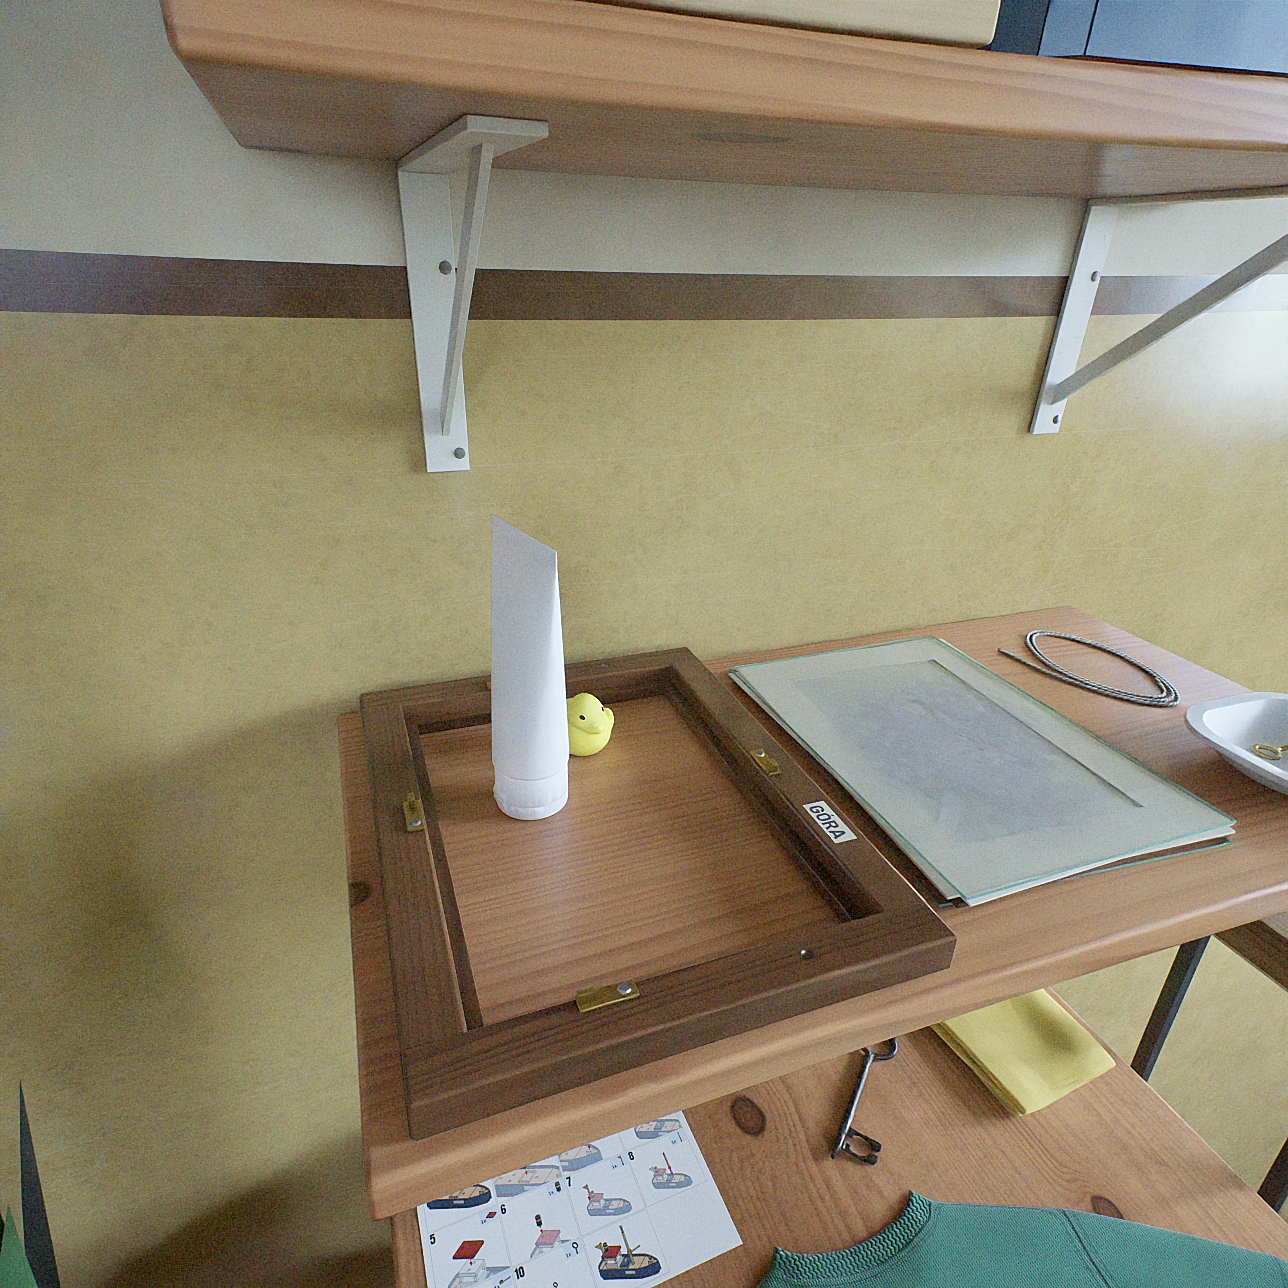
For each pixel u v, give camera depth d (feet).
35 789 1.529
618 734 1.628
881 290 1.699
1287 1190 2.129
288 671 1.599
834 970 1.036
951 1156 2.124
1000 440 1.977
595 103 0.684
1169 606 2.471
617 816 1.394
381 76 0.624
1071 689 1.856
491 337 1.468
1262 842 1.394
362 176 1.302
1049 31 1.024
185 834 1.669
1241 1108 4.442
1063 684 1.876
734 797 1.452
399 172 1.303
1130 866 1.326
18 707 1.459
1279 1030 4.169
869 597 2.044
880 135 0.821
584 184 1.417
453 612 1.667
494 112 0.747
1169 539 2.342
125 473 1.361
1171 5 1.037
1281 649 2.767
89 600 1.424
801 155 1.012
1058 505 2.136
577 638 1.796
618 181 1.434
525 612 1.203
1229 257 1.983
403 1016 0.957
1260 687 2.822
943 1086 2.295
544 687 1.250
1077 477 2.117
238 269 1.297
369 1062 0.973
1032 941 1.174
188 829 1.667
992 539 2.106
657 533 1.755
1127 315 1.950
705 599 1.872
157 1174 2.022
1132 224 1.847
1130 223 1.844
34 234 1.200
